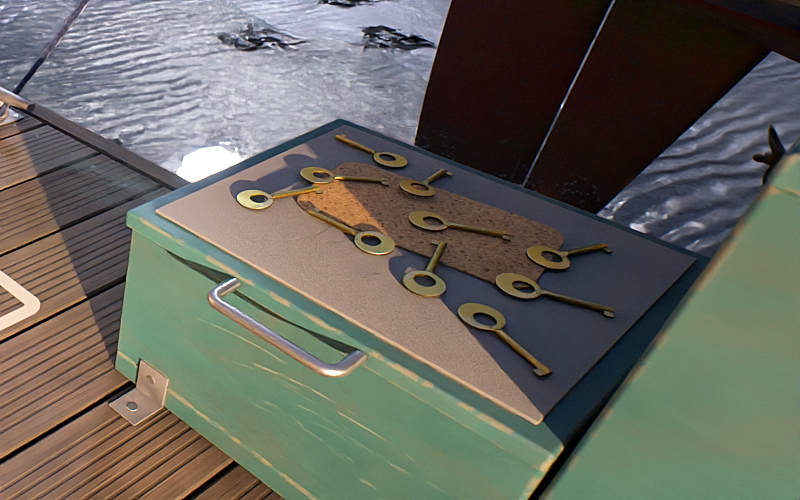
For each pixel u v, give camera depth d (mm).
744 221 411
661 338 463
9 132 1496
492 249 734
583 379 598
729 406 448
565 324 648
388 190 825
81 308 1049
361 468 692
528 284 686
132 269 844
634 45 2223
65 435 861
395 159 882
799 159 376
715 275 429
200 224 770
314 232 760
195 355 815
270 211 792
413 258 725
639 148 2315
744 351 432
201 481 813
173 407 882
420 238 748
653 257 732
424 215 775
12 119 1534
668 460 486
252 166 873
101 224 1225
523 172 2616
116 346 986
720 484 468
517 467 570
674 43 2146
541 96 2473
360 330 643
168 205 799
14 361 960
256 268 714
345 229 755
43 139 1472
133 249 829
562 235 762
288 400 731
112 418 883
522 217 783
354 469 699
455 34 2608
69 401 905
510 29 2459
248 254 727
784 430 432
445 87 2700
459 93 2665
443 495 632
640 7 2182
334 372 608
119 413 887
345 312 657
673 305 676
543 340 630
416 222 764
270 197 805
